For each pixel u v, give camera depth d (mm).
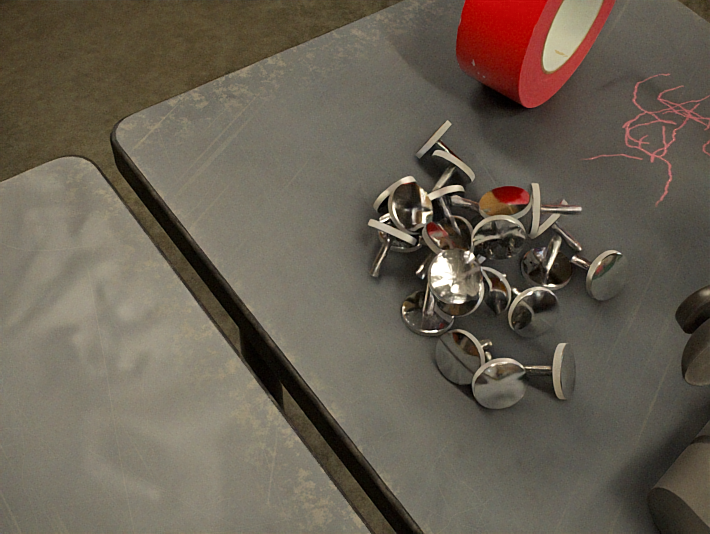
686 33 711
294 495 476
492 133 637
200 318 536
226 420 499
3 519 461
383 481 483
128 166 607
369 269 563
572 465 494
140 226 575
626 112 656
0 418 493
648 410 516
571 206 555
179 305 541
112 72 1734
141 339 526
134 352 521
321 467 487
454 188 567
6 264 551
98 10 1836
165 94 1707
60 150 1613
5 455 480
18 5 1832
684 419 514
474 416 508
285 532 464
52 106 1674
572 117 650
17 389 503
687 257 582
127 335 527
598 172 621
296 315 541
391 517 489
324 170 609
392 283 558
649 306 558
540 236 586
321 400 509
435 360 528
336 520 469
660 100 664
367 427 501
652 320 552
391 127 635
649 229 594
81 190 588
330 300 548
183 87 1721
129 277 550
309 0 1889
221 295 564
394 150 623
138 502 469
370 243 575
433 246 531
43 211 576
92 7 1840
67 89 1701
